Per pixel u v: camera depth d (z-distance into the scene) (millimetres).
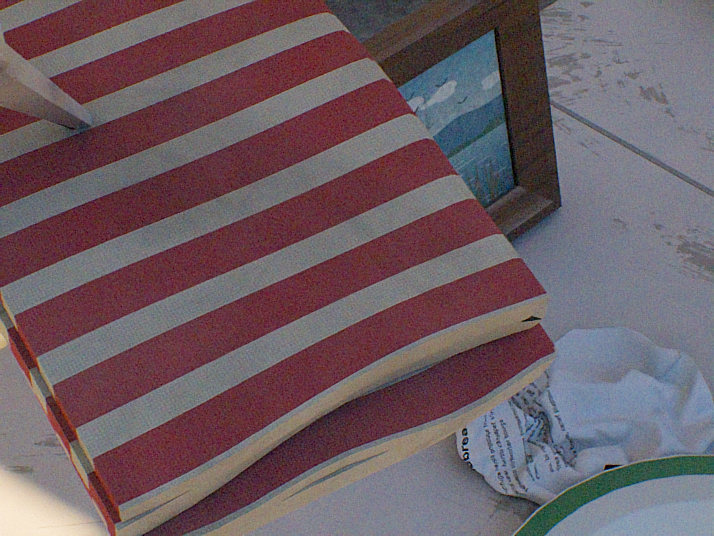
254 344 559
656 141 1052
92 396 544
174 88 619
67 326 558
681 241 984
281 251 583
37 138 601
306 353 559
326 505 846
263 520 571
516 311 578
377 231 590
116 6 645
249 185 597
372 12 2446
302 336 563
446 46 891
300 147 606
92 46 631
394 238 589
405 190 600
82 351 553
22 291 564
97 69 624
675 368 899
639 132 1059
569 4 1163
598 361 910
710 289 954
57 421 551
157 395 545
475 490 851
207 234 584
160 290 568
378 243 588
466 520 837
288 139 608
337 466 572
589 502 817
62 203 584
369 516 840
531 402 885
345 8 2455
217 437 539
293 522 838
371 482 856
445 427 584
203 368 552
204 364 553
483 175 956
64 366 550
